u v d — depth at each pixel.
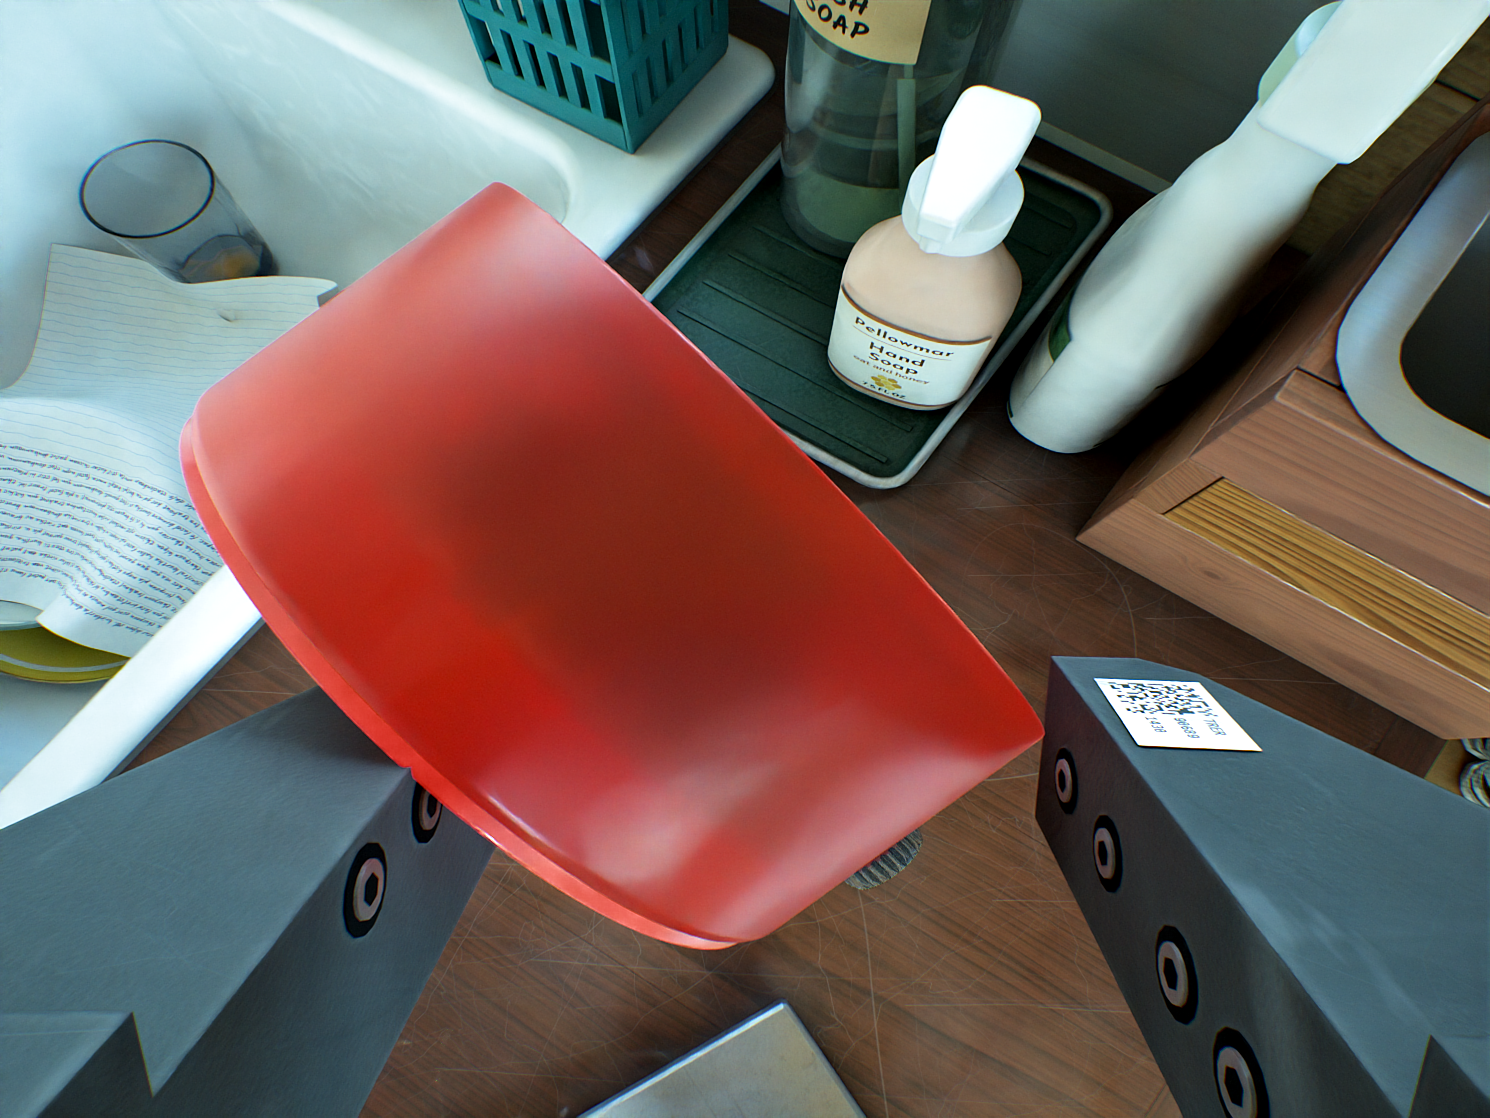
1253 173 0.269
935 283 0.326
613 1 0.362
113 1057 0.051
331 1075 0.076
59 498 0.551
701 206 0.453
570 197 0.447
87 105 0.584
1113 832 0.097
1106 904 0.100
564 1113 0.351
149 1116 0.054
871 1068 0.356
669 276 0.428
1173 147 0.432
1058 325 0.350
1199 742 0.097
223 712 0.390
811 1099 0.343
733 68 0.461
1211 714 0.103
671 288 0.433
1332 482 0.274
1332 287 0.290
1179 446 0.334
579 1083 0.354
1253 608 0.374
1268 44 0.366
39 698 0.575
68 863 0.077
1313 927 0.069
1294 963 0.065
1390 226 0.277
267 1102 0.066
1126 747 0.096
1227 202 0.281
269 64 0.533
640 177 0.445
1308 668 0.396
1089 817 0.105
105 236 0.639
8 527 0.550
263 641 0.397
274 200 0.665
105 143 0.607
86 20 0.554
